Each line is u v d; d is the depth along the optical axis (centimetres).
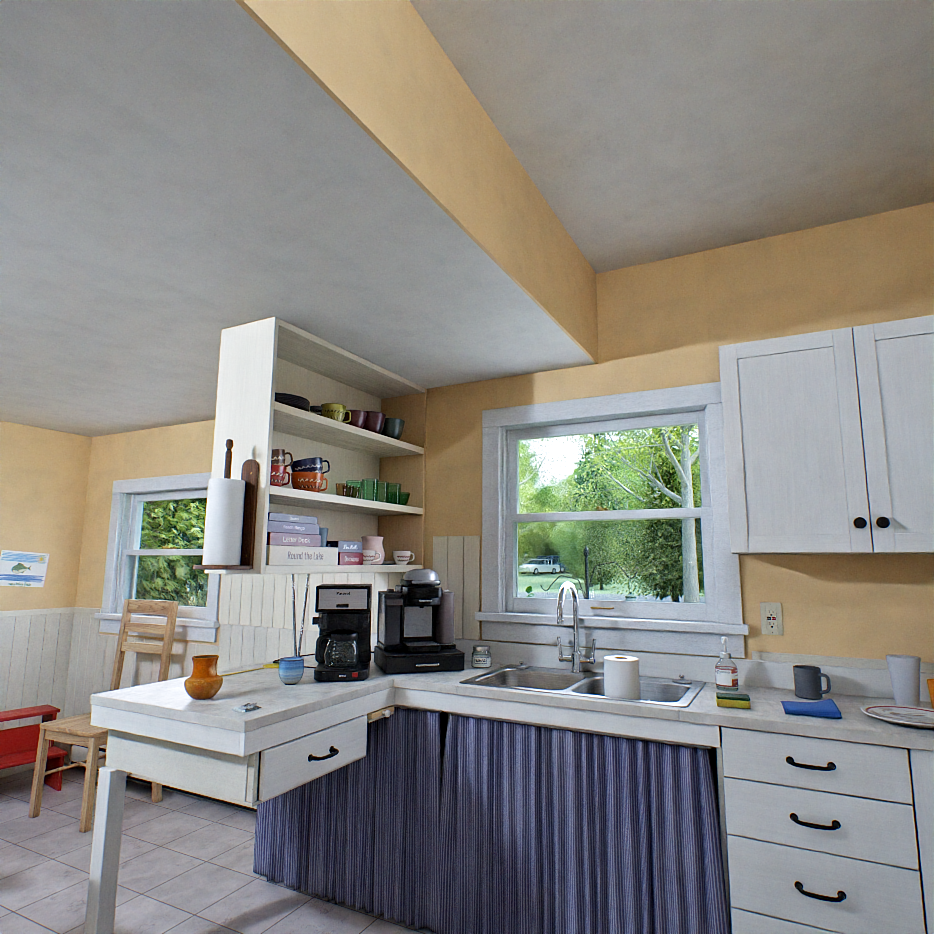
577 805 199.4
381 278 188.5
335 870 238.6
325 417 238.0
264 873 255.2
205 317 219.6
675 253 255.7
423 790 226.0
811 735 168.8
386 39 131.5
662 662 237.0
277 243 168.1
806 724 169.8
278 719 180.4
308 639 319.9
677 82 164.8
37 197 147.5
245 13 97.6
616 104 172.9
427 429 304.4
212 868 263.3
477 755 217.6
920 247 218.2
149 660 374.1
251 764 173.4
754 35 150.0
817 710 178.2
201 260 177.9
